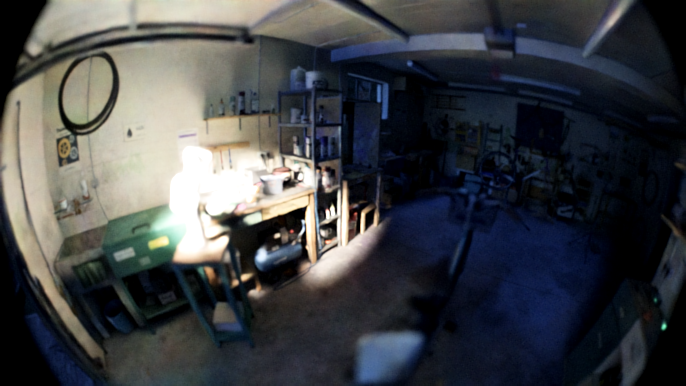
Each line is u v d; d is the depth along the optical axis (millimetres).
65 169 671
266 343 1308
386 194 3987
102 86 838
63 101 522
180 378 787
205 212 1319
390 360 565
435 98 4817
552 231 2733
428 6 1213
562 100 2618
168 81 1331
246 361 1116
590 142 2652
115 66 839
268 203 1722
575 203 2704
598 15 338
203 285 1434
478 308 1597
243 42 1022
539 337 1069
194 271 1691
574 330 928
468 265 2234
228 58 1698
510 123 3968
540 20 832
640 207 1415
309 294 1879
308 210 2134
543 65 1634
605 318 476
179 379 775
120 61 901
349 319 1614
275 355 1217
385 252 2570
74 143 724
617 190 2214
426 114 5306
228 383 901
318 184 2235
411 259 2423
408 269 2250
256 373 1039
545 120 3363
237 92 1886
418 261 2380
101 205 1028
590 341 511
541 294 1540
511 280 1867
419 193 1239
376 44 2208
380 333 707
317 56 2500
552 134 3314
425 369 1111
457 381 959
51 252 401
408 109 4613
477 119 4477
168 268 1616
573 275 1620
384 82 3738
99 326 670
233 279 1672
